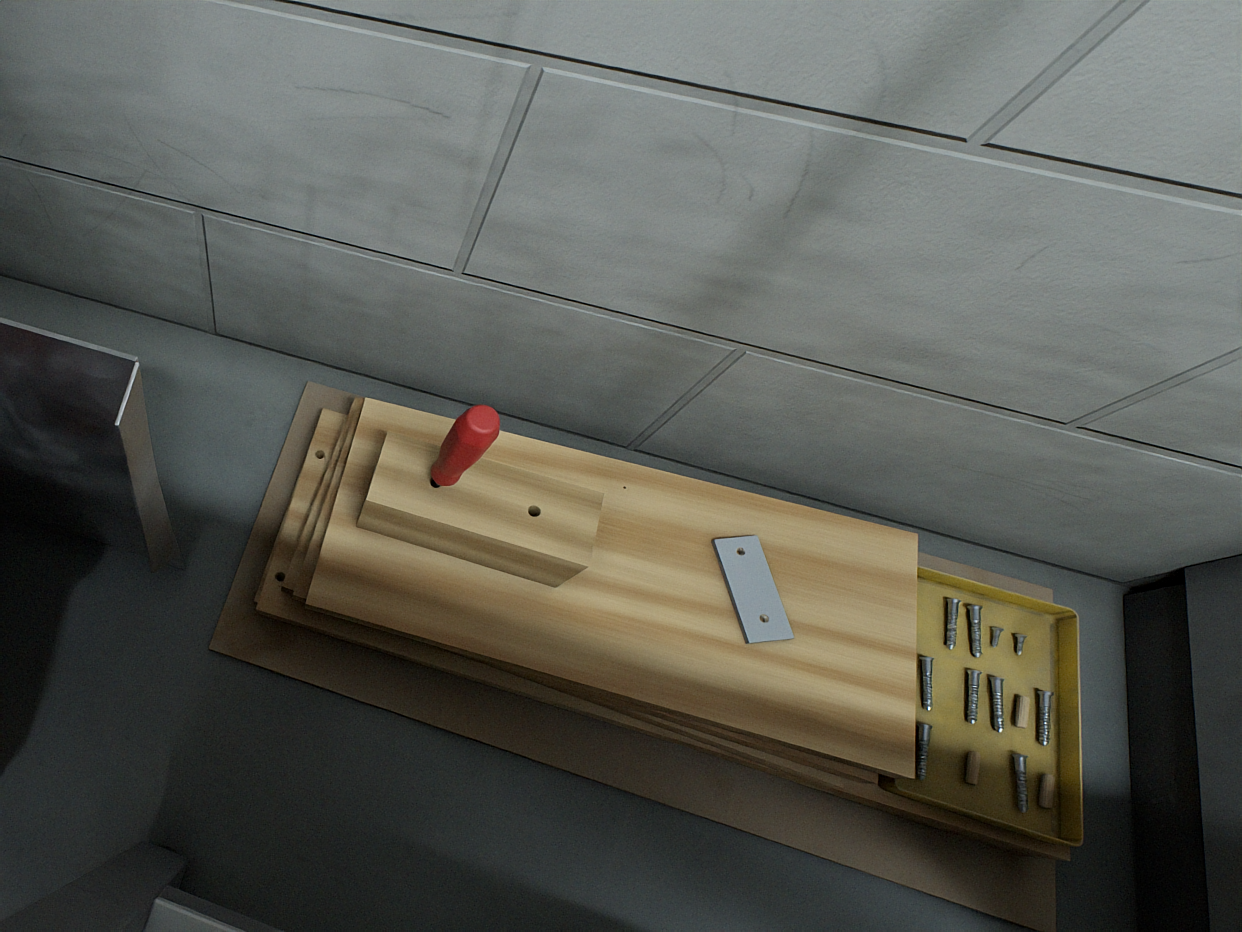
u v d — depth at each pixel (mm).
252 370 834
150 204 677
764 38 390
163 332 855
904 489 694
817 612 624
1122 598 715
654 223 517
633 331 621
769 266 518
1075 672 634
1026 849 612
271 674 716
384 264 646
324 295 715
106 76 558
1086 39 347
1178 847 610
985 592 669
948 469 649
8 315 870
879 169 432
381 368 799
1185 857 603
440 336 713
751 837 653
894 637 615
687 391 668
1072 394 533
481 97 473
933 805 614
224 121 560
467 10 427
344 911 643
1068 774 613
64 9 516
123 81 557
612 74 433
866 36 374
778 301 543
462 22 434
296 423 802
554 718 688
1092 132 380
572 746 679
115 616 741
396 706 696
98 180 670
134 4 495
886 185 440
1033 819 612
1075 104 372
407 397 816
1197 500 587
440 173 538
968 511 693
